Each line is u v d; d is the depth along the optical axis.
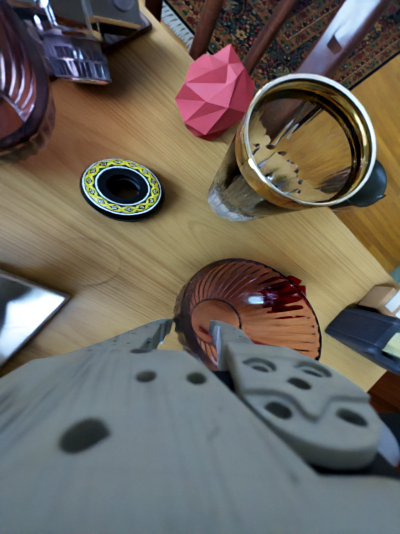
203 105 0.125
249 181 0.096
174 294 0.178
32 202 0.139
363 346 0.192
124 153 0.150
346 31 0.163
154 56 0.147
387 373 0.904
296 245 0.208
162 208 0.164
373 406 0.710
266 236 0.196
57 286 0.151
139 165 0.134
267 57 0.905
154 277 0.171
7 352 0.138
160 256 0.170
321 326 0.236
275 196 0.095
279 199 0.097
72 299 0.155
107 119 0.144
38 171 0.137
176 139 0.159
